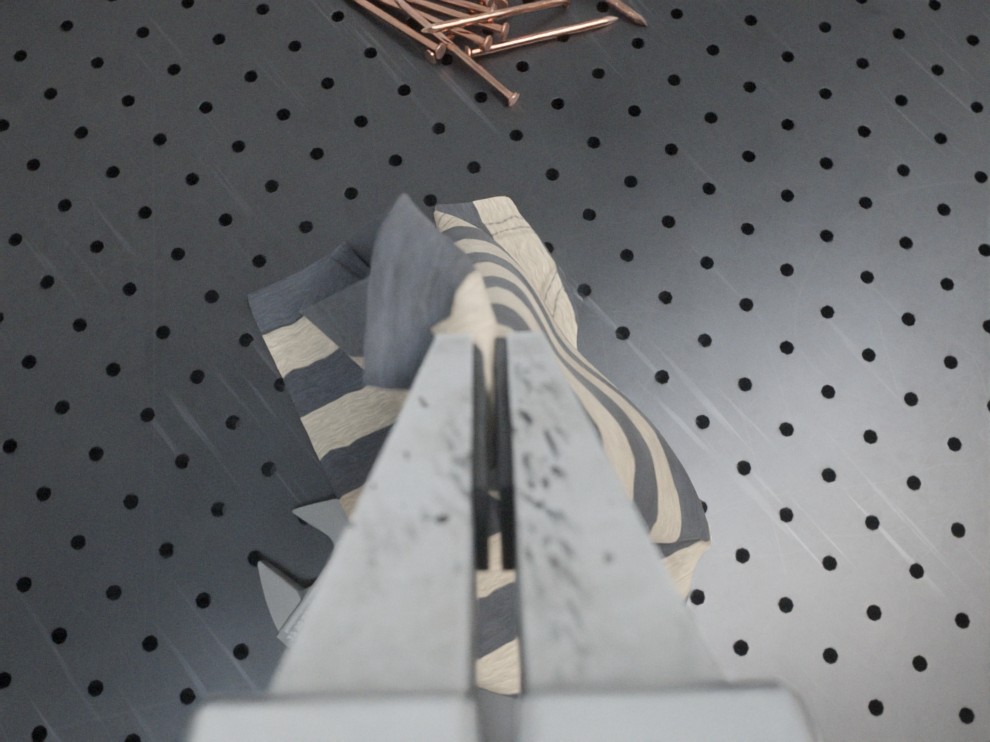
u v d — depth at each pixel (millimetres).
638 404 289
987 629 274
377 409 282
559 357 193
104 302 294
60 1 322
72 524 275
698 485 283
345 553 75
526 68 325
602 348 294
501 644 254
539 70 319
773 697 57
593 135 313
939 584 277
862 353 303
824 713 267
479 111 315
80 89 313
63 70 315
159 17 321
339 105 314
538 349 106
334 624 68
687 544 268
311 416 281
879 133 316
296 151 309
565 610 69
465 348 107
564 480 84
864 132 321
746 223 308
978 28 328
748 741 55
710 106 317
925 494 284
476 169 316
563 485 83
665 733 55
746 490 283
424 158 310
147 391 286
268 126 311
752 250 304
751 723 56
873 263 304
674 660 64
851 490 284
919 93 321
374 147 310
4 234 299
